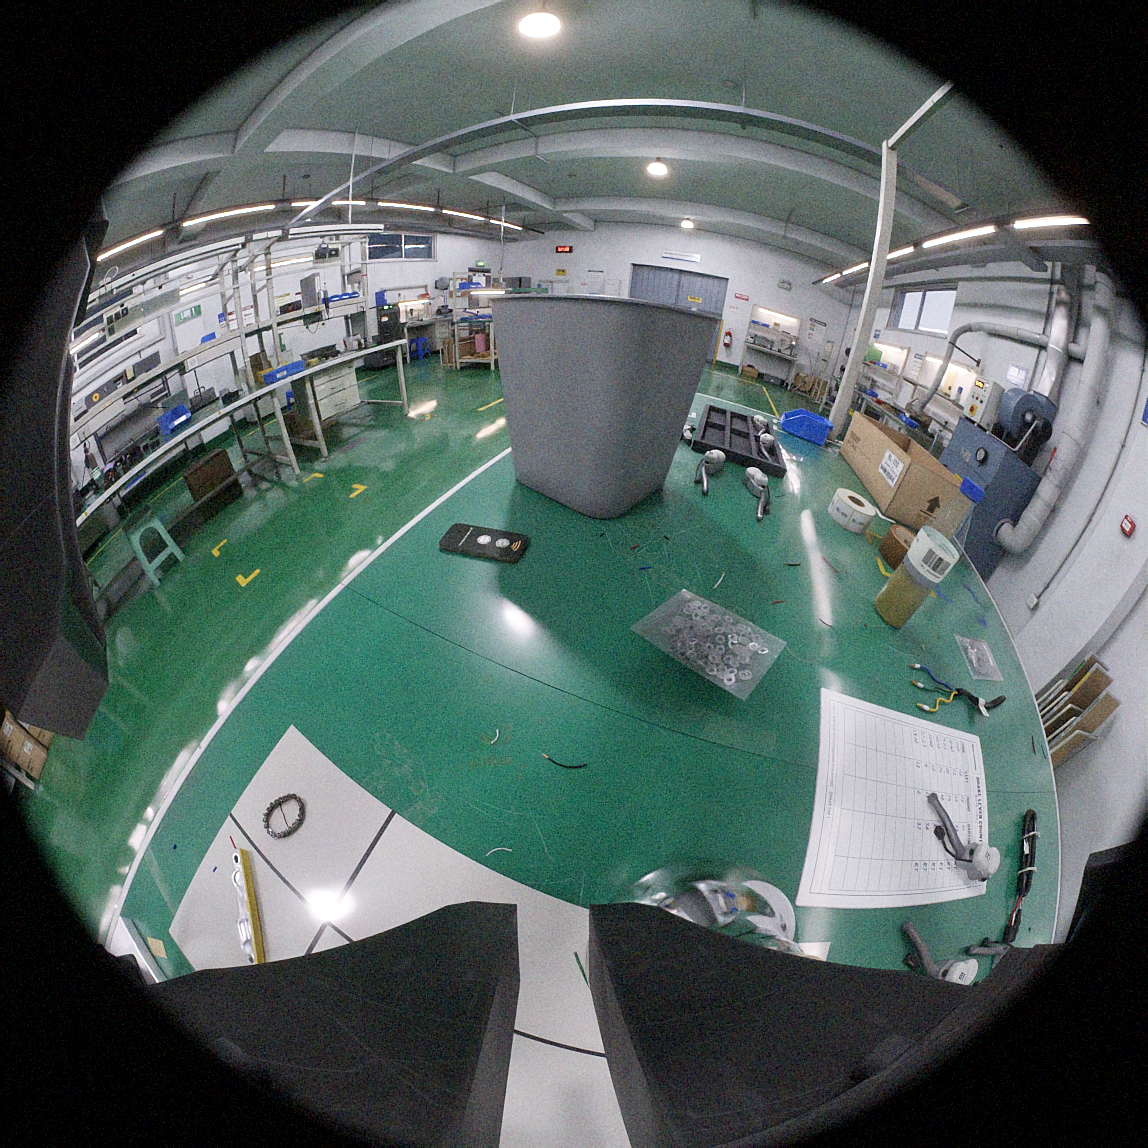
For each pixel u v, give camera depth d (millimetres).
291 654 273
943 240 784
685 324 315
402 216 3815
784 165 1370
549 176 3058
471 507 474
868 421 697
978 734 223
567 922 151
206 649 984
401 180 2335
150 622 967
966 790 176
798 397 5981
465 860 177
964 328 1402
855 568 445
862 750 238
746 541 464
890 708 270
